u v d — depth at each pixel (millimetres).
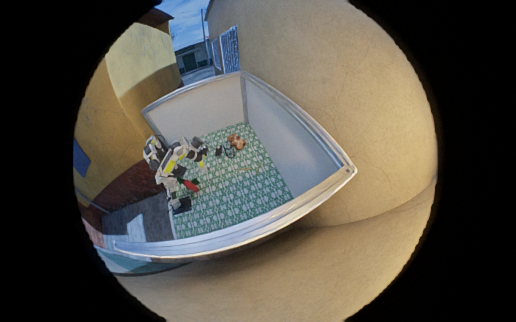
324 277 154
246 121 1290
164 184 523
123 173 862
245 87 954
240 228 207
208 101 952
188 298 139
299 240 671
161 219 1360
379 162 224
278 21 270
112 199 909
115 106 362
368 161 272
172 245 169
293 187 789
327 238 421
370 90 171
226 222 744
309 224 868
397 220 94
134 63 398
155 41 636
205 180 932
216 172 975
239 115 1248
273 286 223
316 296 91
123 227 1000
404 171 117
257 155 1066
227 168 995
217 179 938
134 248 127
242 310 105
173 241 176
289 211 232
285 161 780
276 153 882
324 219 633
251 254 854
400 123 107
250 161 1031
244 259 744
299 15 163
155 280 207
